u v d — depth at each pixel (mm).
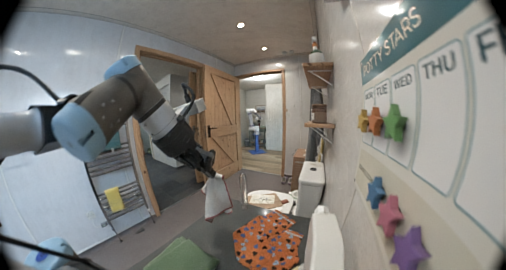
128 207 885
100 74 607
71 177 443
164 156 3159
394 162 85
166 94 2616
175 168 2927
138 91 126
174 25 953
